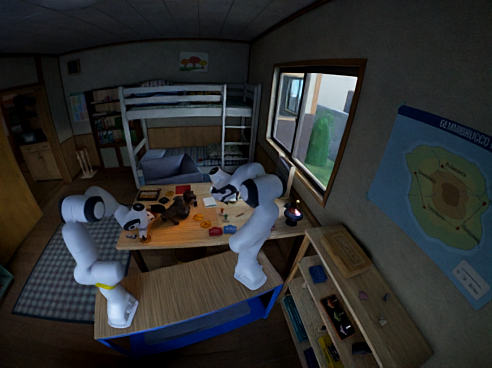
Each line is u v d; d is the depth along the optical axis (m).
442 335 0.418
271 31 1.989
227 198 1.328
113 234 2.138
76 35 1.535
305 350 1.112
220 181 1.111
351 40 0.859
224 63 3.067
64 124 2.750
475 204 0.384
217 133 3.804
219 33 2.436
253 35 2.441
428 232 0.571
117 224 2.296
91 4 0.817
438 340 0.427
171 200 1.671
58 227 2.054
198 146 3.877
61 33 1.301
